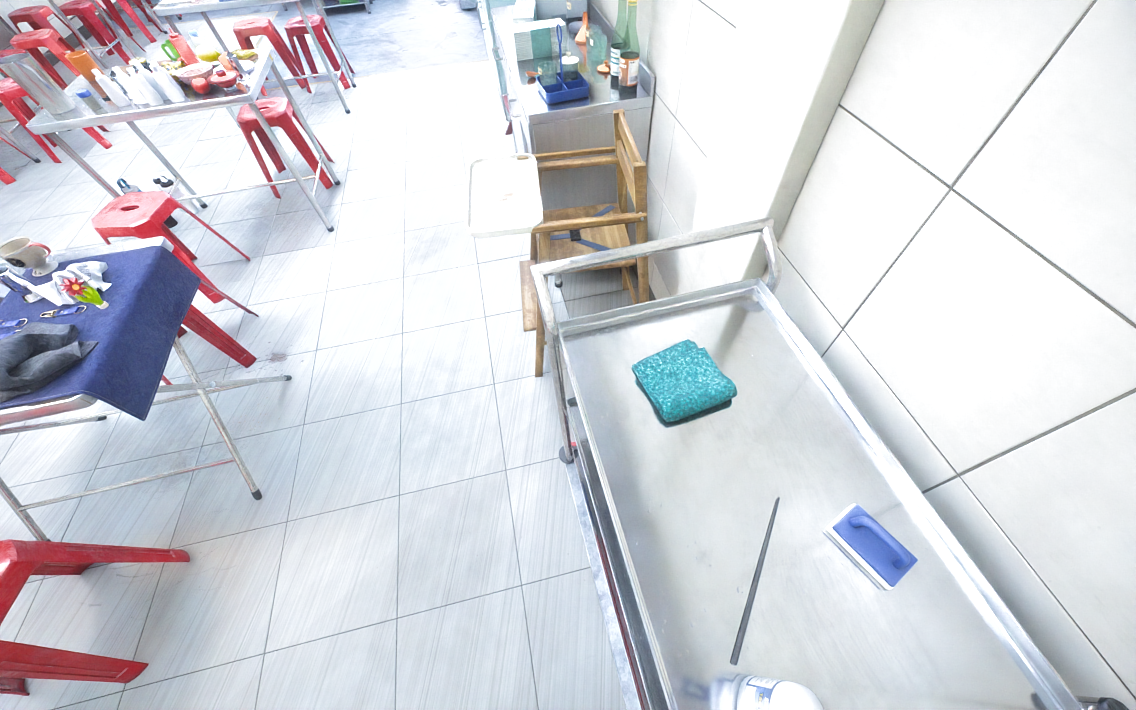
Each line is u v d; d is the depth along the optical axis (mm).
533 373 1817
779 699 399
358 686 1205
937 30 540
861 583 573
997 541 602
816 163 789
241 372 1880
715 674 522
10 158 3128
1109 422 455
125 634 1303
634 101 1447
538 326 1566
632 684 1024
